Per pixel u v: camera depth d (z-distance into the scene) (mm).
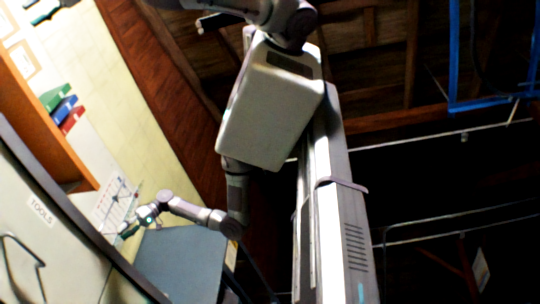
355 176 5625
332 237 553
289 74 749
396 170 5500
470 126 4011
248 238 4259
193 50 3168
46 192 666
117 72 2072
